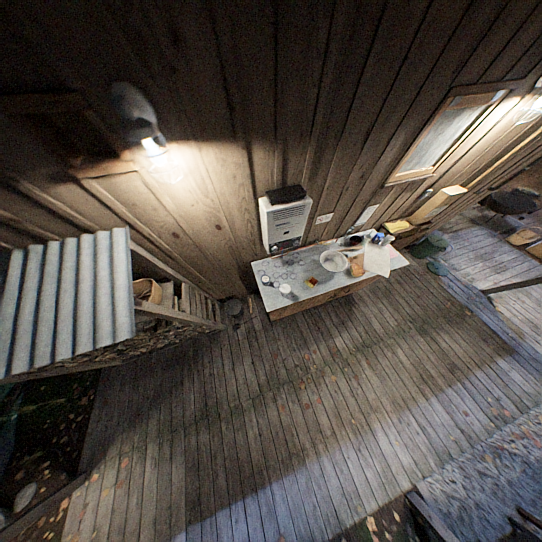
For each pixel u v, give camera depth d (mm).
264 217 768
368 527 1129
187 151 521
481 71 602
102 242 639
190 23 330
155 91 393
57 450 1369
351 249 1363
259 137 554
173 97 410
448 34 478
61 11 281
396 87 551
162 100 409
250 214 851
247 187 703
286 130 562
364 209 1185
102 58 332
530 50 587
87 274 596
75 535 1126
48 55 308
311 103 517
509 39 541
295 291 1173
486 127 866
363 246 1414
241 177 660
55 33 296
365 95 547
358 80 504
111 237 648
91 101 375
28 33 286
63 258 601
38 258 605
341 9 372
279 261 1334
